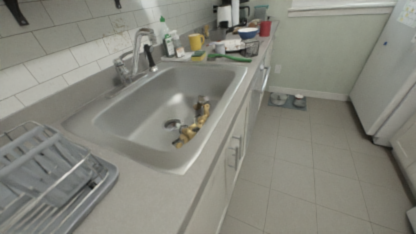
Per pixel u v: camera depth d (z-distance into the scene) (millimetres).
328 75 1780
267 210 1046
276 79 2079
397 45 1103
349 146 1352
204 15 1410
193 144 384
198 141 390
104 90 702
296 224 961
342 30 1487
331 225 931
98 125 543
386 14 1287
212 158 349
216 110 484
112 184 312
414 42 878
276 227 964
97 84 668
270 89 2191
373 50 1411
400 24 1104
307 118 1699
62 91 559
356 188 1075
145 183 319
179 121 786
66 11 532
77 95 606
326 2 1466
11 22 423
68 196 272
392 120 1139
